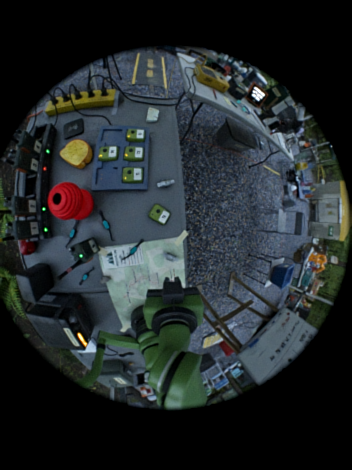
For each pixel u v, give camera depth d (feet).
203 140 4.057
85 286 1.081
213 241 4.557
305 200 9.252
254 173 5.238
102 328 1.159
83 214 0.894
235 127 3.360
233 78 1.197
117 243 1.180
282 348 1.220
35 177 0.676
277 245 6.860
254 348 1.590
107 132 0.974
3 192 1.631
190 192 4.043
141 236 1.257
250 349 1.606
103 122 0.963
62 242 0.972
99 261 1.128
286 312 2.216
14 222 0.460
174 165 1.301
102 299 1.154
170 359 0.209
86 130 0.913
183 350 0.271
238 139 3.415
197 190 4.116
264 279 6.632
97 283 1.129
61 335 0.601
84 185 1.009
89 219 1.064
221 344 5.814
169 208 1.329
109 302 1.184
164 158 1.255
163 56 2.743
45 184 0.786
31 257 0.816
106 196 1.102
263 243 5.943
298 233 3.591
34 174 0.648
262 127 1.912
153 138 1.186
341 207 5.799
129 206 1.189
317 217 13.611
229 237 4.799
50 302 0.756
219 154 4.366
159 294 0.553
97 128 0.954
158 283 1.361
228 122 3.225
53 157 0.824
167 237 1.351
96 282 1.125
